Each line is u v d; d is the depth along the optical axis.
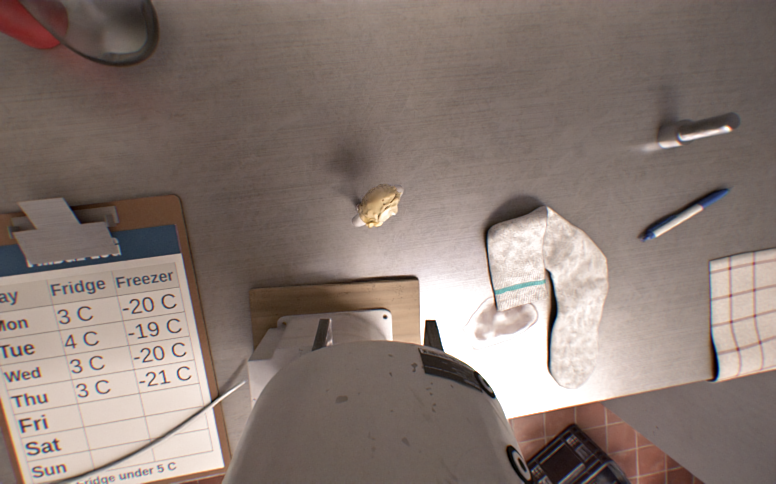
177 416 0.350
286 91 0.330
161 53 0.314
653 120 0.377
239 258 0.343
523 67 0.354
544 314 0.388
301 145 0.338
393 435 0.062
